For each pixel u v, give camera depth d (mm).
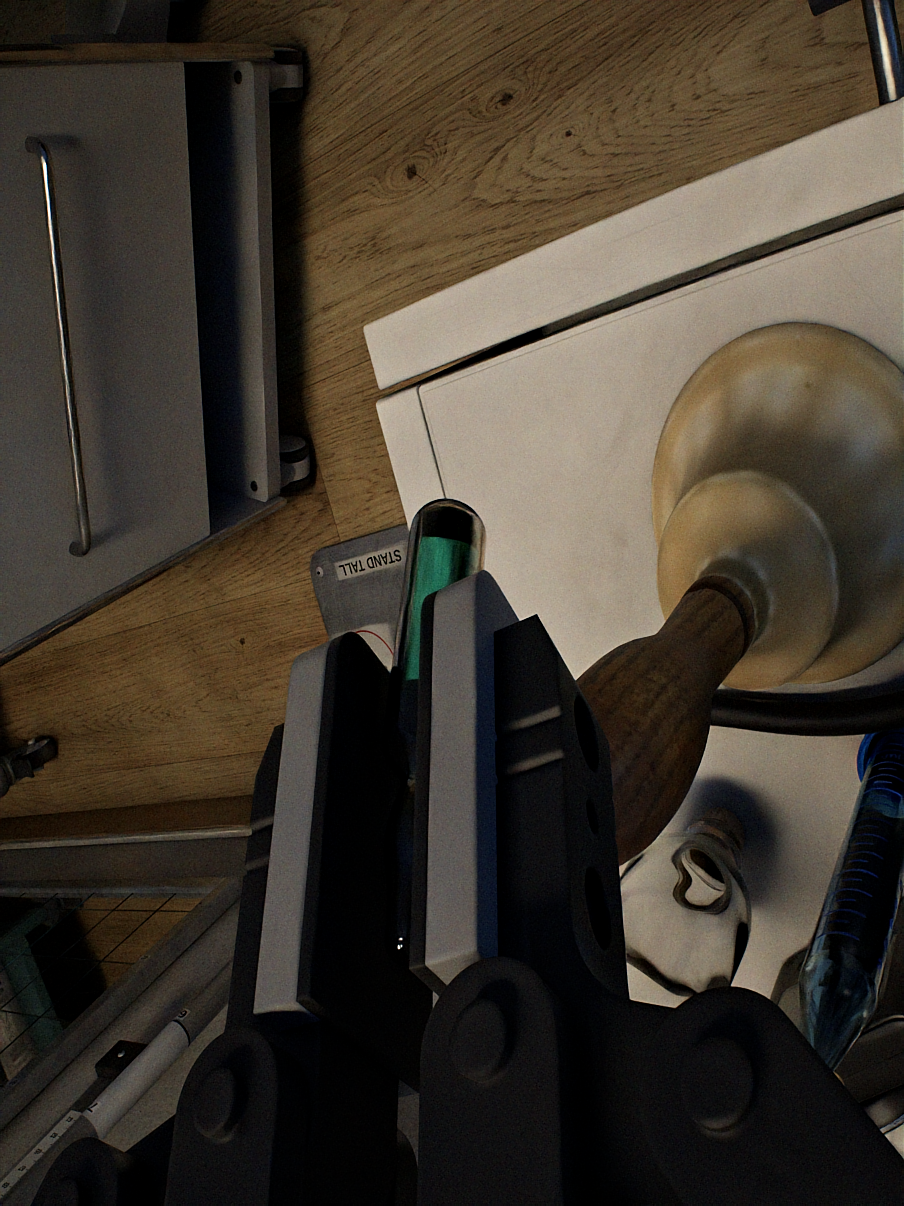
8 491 875
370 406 1227
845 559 223
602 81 953
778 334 251
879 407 239
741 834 310
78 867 1642
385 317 317
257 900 103
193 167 1097
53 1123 981
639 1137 72
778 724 283
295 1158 84
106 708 1729
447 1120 75
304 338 1242
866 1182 59
